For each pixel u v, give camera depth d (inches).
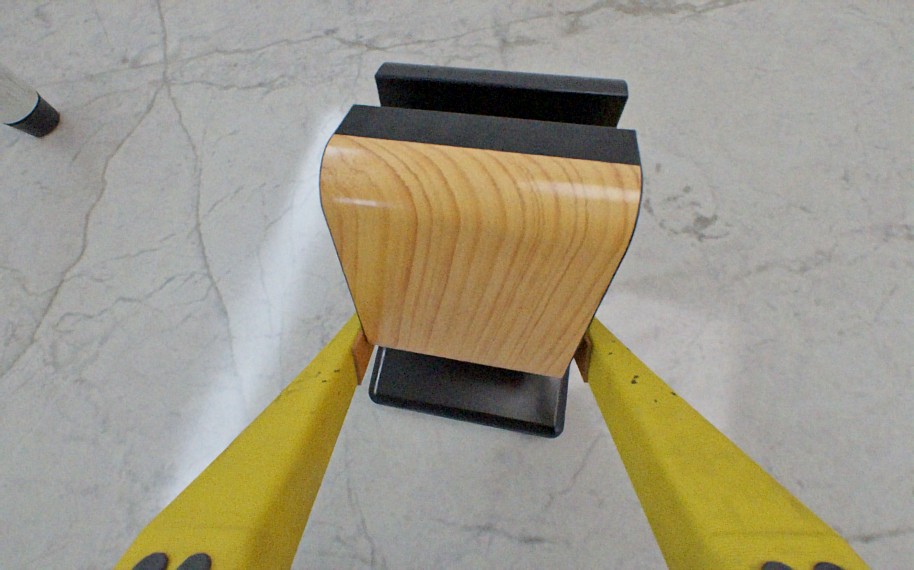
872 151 7.29
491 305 3.45
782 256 6.89
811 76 7.85
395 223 2.91
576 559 5.89
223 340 7.38
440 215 2.78
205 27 9.76
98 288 7.94
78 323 7.75
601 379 3.68
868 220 6.94
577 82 3.32
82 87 9.55
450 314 3.70
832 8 8.26
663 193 7.43
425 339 4.16
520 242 2.80
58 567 6.51
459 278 3.25
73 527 6.67
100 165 8.82
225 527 2.25
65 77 9.70
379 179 2.77
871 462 5.90
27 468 7.03
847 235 6.89
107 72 9.62
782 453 6.04
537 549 5.97
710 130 7.71
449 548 6.08
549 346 3.78
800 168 7.32
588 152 2.74
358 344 4.20
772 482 2.36
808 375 6.32
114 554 6.49
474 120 3.02
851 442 6.00
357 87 8.80
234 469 2.63
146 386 7.26
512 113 3.54
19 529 6.74
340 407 3.68
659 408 2.99
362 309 3.95
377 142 2.85
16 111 8.44
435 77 3.43
